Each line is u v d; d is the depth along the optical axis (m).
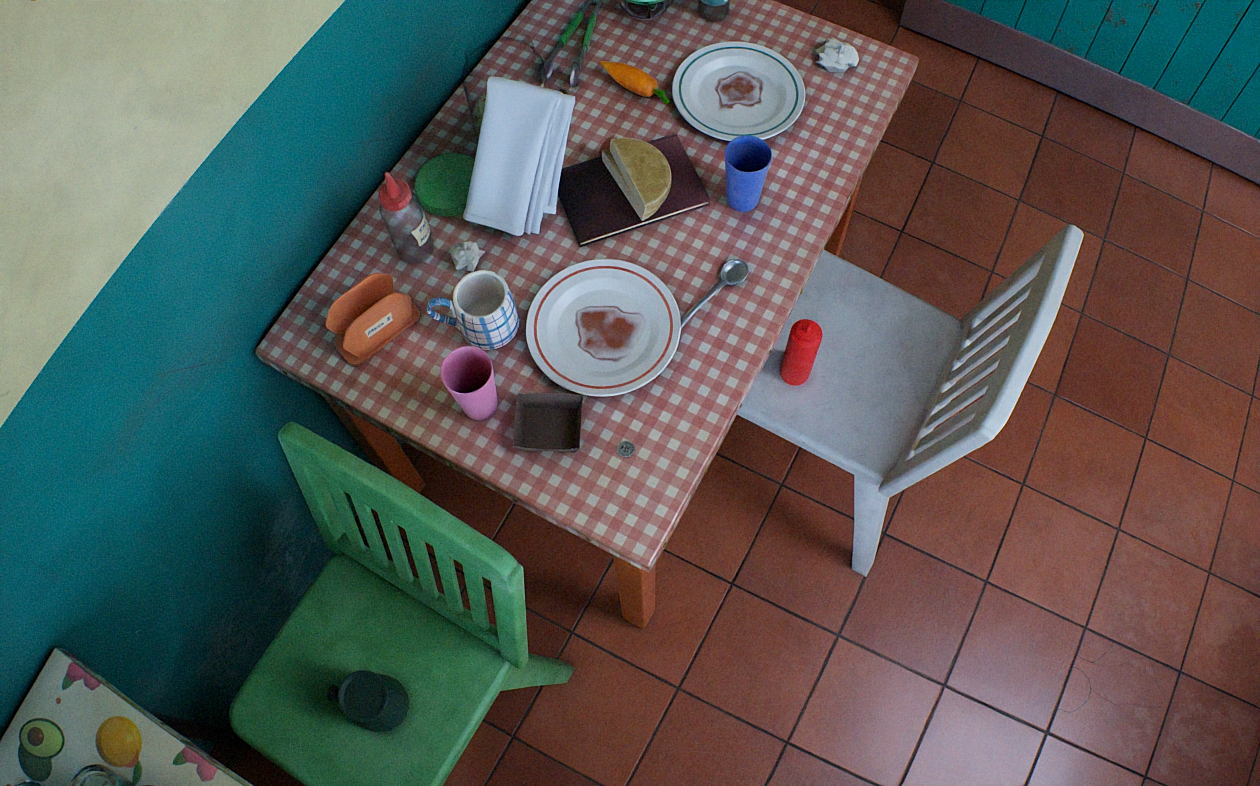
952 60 2.674
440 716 1.538
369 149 1.564
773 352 1.808
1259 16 2.055
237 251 1.358
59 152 0.972
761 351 1.454
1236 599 1.982
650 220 1.553
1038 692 1.923
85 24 0.926
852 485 2.139
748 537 2.096
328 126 1.430
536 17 1.765
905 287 2.352
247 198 1.327
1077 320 2.302
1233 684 1.899
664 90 1.677
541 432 1.407
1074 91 2.579
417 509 1.274
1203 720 1.871
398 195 1.406
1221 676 1.909
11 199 0.935
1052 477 2.130
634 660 1.988
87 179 1.029
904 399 1.760
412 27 1.514
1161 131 2.518
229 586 1.729
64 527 1.228
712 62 1.687
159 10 1.015
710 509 2.126
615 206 1.556
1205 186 2.474
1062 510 2.095
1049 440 2.169
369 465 1.306
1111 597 2.003
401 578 1.577
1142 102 2.475
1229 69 2.230
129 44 0.998
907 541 2.079
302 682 1.564
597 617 2.029
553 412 1.419
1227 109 2.334
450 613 1.554
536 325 1.463
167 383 1.330
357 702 1.437
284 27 1.232
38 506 1.163
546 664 1.787
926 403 1.755
